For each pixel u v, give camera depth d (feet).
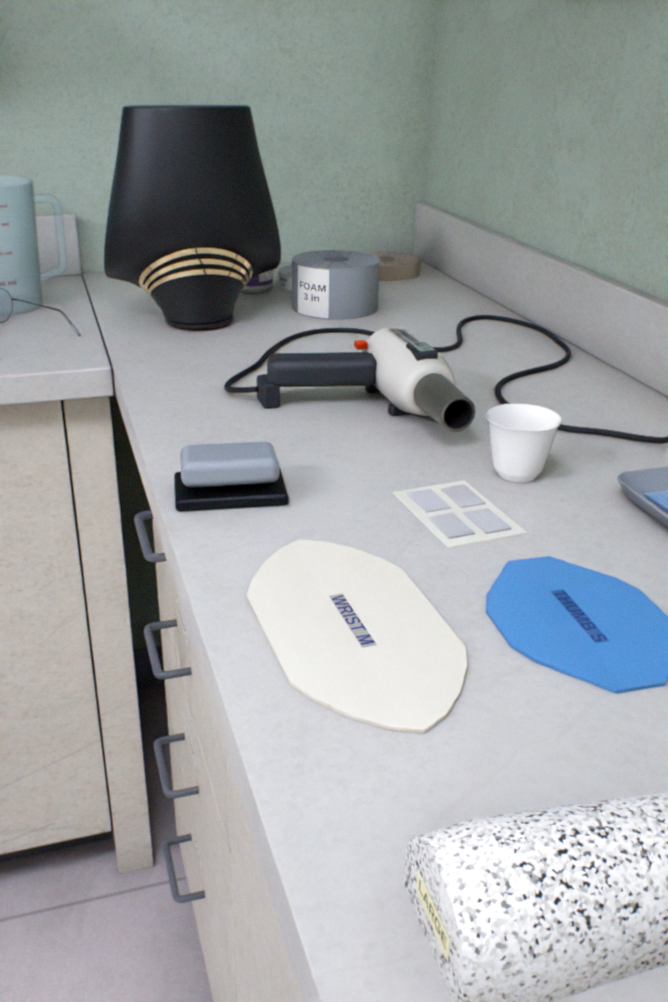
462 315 4.663
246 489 2.749
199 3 4.942
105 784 4.905
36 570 4.262
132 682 4.688
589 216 4.110
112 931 4.875
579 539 2.590
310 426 3.305
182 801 4.468
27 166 5.030
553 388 3.709
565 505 2.778
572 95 4.125
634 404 3.561
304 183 5.510
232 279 4.291
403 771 1.760
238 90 5.183
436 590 2.339
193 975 4.656
